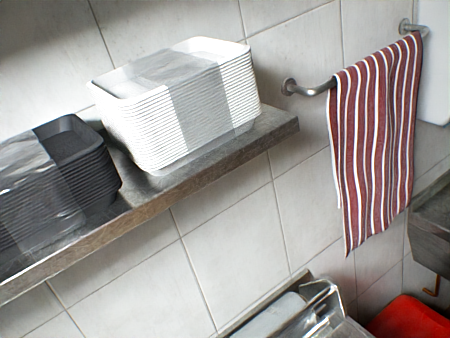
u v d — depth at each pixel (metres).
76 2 0.559
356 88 0.831
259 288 1.042
